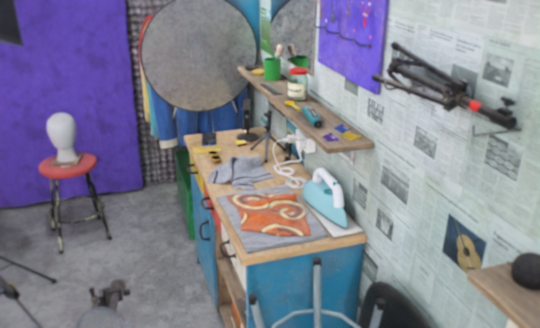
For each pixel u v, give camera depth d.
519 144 1.036
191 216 3.074
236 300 2.084
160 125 2.748
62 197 3.552
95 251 3.033
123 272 2.848
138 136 3.649
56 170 2.866
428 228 1.390
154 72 2.519
